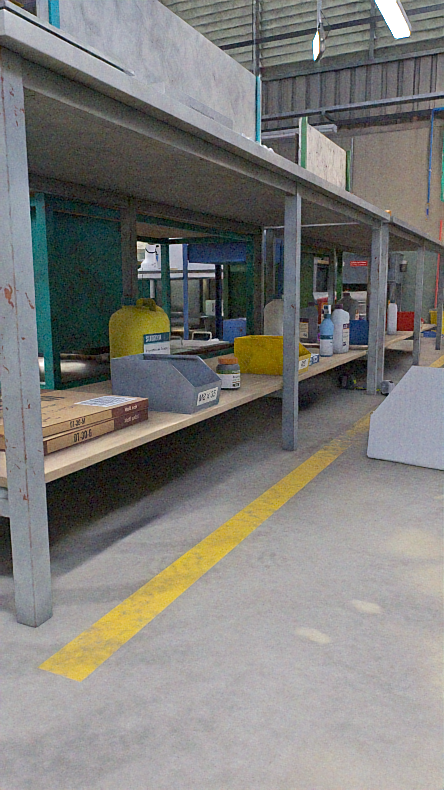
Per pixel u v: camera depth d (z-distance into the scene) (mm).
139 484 1672
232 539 1300
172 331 7866
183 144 1266
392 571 1149
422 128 7162
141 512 1461
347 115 7737
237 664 866
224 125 1434
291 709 773
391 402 1851
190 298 8808
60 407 1313
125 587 1093
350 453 1977
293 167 1742
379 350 3167
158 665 865
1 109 834
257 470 1796
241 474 1758
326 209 2210
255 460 1901
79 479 1719
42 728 742
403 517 1420
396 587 1087
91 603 1037
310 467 1823
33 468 931
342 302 4016
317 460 1897
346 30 7622
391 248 4976
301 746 710
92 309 2313
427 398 1776
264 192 2077
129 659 879
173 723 749
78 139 1336
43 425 1139
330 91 7780
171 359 1665
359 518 1416
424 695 798
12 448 923
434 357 4729
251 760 689
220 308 4487
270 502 1525
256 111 3320
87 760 691
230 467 1828
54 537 1316
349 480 1697
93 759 692
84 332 2281
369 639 926
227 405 1638
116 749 707
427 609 1012
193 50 2696
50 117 1165
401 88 7448
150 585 1099
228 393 1798
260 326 3257
